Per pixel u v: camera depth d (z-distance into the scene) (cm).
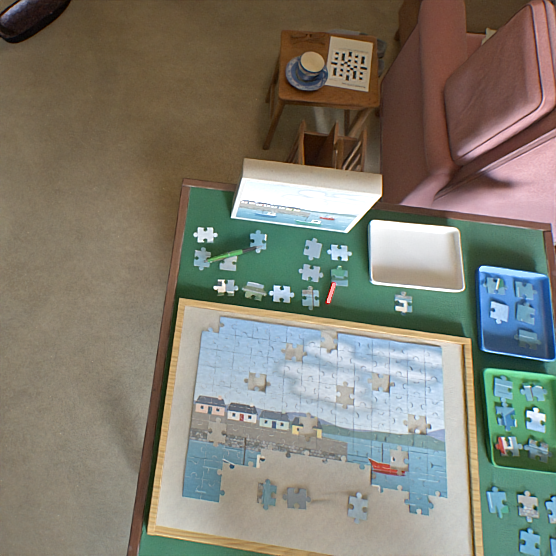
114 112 210.4
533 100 102.3
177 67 217.7
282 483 95.9
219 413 100.2
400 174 160.4
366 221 114.7
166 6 229.2
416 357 103.3
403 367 102.6
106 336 178.7
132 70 217.5
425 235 113.0
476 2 181.6
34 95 213.9
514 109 107.3
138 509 95.4
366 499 94.8
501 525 93.7
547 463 96.9
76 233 192.2
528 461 97.0
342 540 92.5
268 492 95.2
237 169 200.5
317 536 92.8
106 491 161.8
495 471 96.8
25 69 218.6
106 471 163.8
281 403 100.6
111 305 182.5
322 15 226.1
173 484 96.1
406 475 95.8
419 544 92.1
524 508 94.4
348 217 106.1
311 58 167.2
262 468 96.8
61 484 162.7
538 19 103.0
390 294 108.9
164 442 98.0
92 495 161.5
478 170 125.1
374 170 199.4
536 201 132.7
